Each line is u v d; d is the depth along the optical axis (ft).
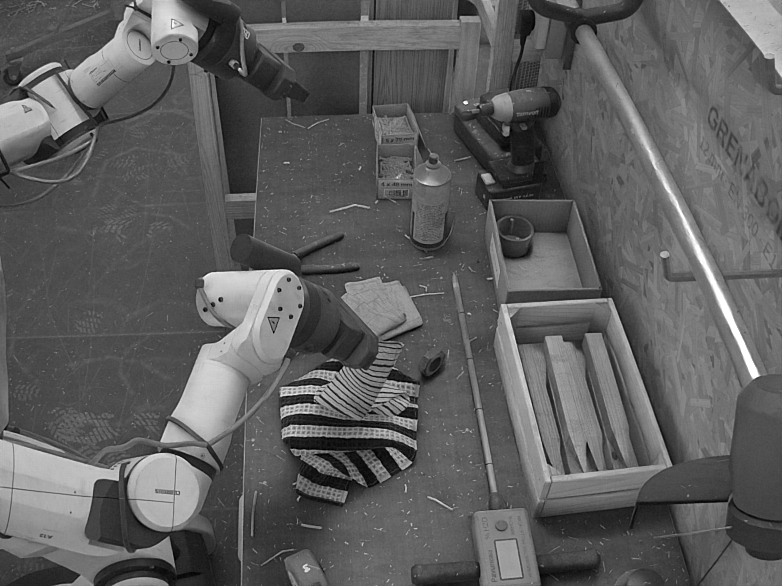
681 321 3.746
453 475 3.965
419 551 3.671
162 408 7.354
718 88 3.239
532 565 3.483
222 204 6.843
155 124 10.488
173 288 8.421
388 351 3.920
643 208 4.170
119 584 4.057
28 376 7.529
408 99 6.472
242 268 7.850
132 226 9.077
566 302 4.349
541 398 4.157
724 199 3.258
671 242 3.831
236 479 6.871
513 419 4.144
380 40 5.894
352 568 3.600
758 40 2.253
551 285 4.880
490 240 4.981
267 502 3.823
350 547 3.674
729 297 2.418
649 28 3.917
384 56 6.135
